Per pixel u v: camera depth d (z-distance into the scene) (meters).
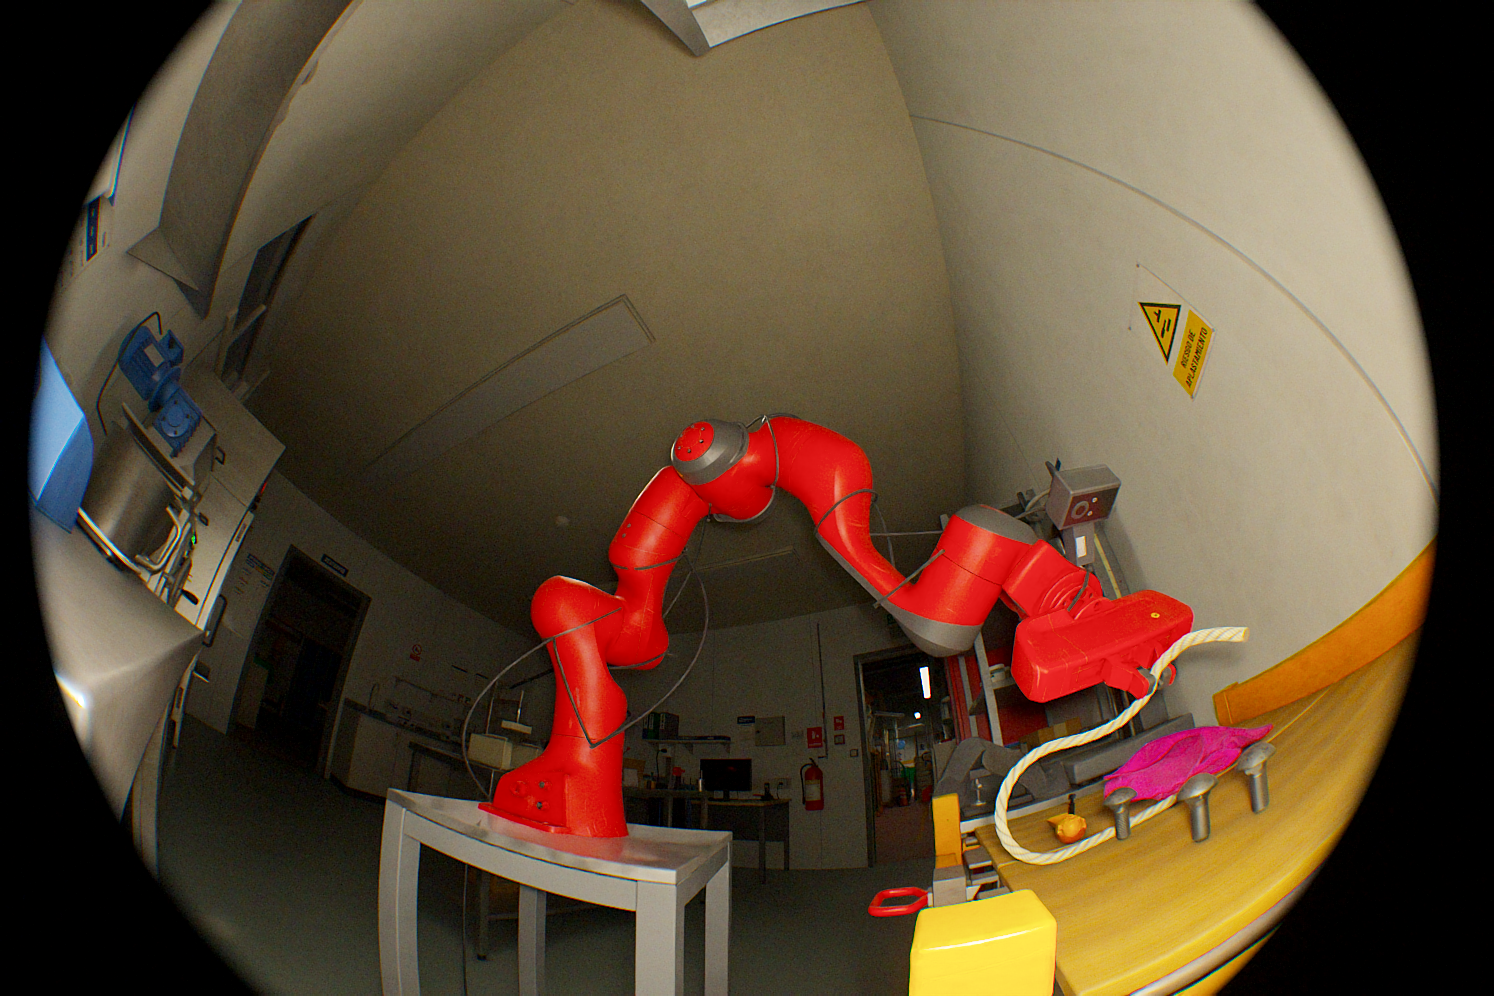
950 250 1.464
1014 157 0.681
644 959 0.214
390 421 2.323
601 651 0.579
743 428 0.621
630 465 2.666
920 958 0.053
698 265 1.685
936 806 0.460
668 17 0.237
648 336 1.915
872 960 0.911
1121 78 0.244
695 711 4.289
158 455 0.329
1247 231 0.186
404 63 0.534
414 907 0.234
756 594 4.082
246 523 0.888
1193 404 0.422
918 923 0.072
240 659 1.845
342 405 2.179
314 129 0.471
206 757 0.772
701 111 1.180
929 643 0.415
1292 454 0.210
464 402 2.161
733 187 1.420
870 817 2.902
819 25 0.896
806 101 1.139
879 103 1.115
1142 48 0.165
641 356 2.046
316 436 2.395
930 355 1.996
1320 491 0.159
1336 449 0.126
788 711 3.900
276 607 4.827
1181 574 0.516
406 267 1.542
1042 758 0.983
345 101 0.482
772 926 1.444
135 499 0.160
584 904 1.193
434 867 1.079
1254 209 0.157
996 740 0.964
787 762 3.561
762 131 1.241
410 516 3.211
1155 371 0.511
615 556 0.652
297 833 0.850
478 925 0.751
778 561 3.455
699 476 0.602
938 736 12.114
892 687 25.578
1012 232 0.888
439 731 3.726
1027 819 0.356
